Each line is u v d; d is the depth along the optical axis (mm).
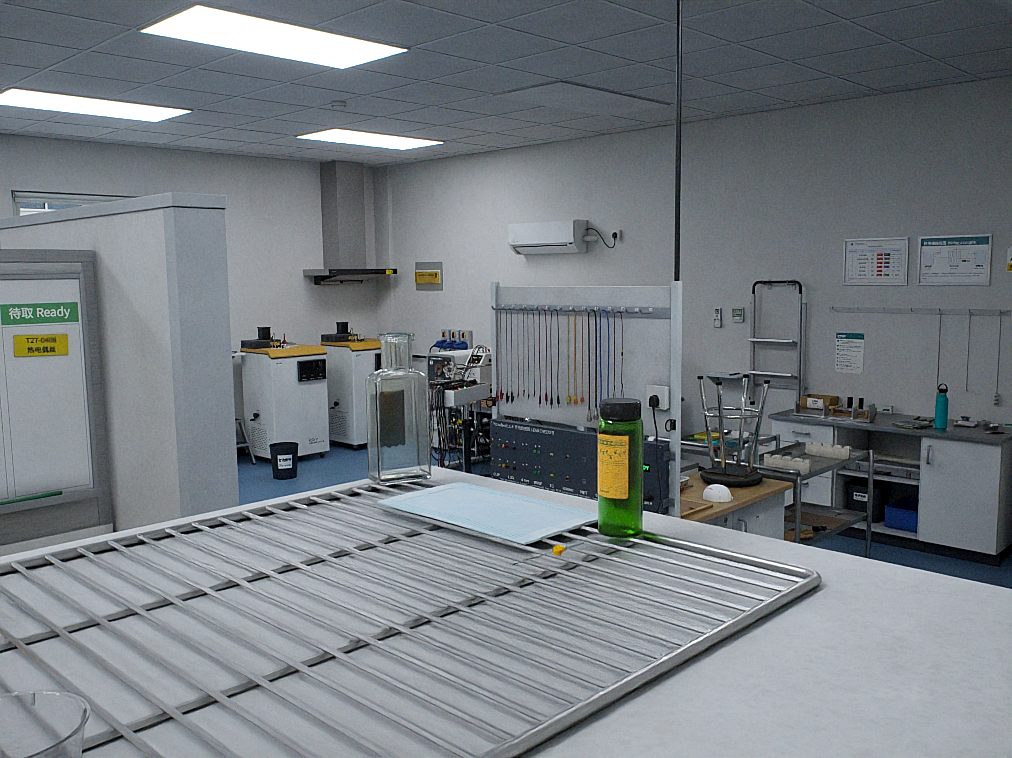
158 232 1976
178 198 1915
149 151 8238
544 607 545
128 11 4018
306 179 9443
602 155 7874
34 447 2143
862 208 6334
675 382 3384
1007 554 5709
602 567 594
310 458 8974
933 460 5612
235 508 787
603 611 538
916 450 6226
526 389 3945
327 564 632
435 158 9321
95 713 420
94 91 5737
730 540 675
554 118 6978
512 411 4018
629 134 7654
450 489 806
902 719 405
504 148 8606
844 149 6383
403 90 5833
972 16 4277
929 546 5748
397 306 10056
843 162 6397
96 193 7931
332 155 8979
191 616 538
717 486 3818
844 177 6402
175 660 477
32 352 2121
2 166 7382
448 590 577
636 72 5393
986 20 4350
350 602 558
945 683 439
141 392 2116
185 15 4039
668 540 659
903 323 6212
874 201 6271
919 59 5151
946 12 4204
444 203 9354
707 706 419
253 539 694
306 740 393
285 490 7655
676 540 655
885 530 5900
